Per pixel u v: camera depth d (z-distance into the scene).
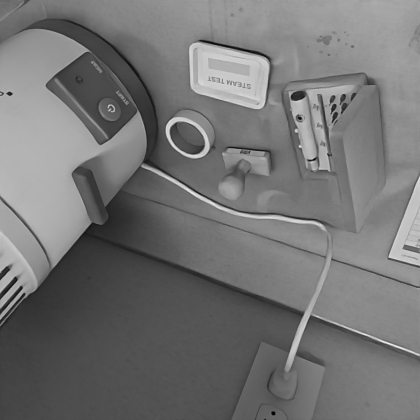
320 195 0.500
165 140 0.553
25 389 0.488
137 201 0.674
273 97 0.429
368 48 0.351
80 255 0.623
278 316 0.539
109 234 0.628
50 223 0.395
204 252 0.597
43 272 0.415
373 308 0.524
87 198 0.423
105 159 0.450
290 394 0.455
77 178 0.403
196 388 0.480
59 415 0.467
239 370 0.493
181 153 0.529
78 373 0.499
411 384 0.473
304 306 0.530
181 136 0.533
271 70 0.407
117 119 0.434
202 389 0.479
